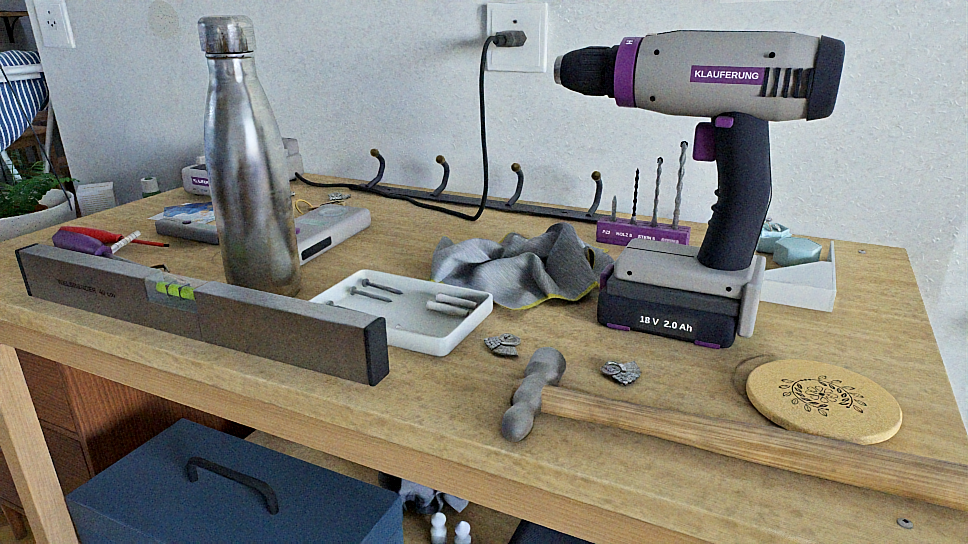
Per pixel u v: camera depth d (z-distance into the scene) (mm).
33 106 1496
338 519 809
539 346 549
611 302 566
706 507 375
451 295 625
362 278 663
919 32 696
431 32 940
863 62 727
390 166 1054
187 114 1210
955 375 861
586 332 571
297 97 1086
